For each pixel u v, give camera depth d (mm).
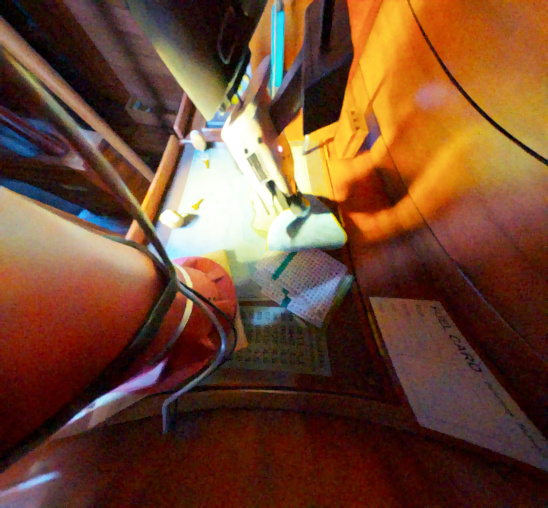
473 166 233
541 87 207
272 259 273
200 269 257
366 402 201
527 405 208
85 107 985
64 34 1903
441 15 315
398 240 297
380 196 348
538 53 215
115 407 198
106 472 160
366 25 483
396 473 154
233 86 125
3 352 54
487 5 264
